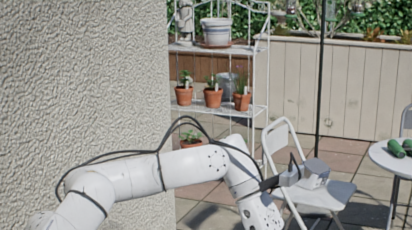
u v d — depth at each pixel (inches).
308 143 201.57
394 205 133.97
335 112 203.20
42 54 48.16
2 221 46.62
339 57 194.83
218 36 145.92
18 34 44.93
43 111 49.56
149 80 66.92
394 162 100.84
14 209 47.86
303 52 198.40
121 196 44.39
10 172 46.70
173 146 197.31
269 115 212.23
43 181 51.08
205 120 227.72
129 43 61.36
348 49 192.68
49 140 51.01
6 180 46.38
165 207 76.36
